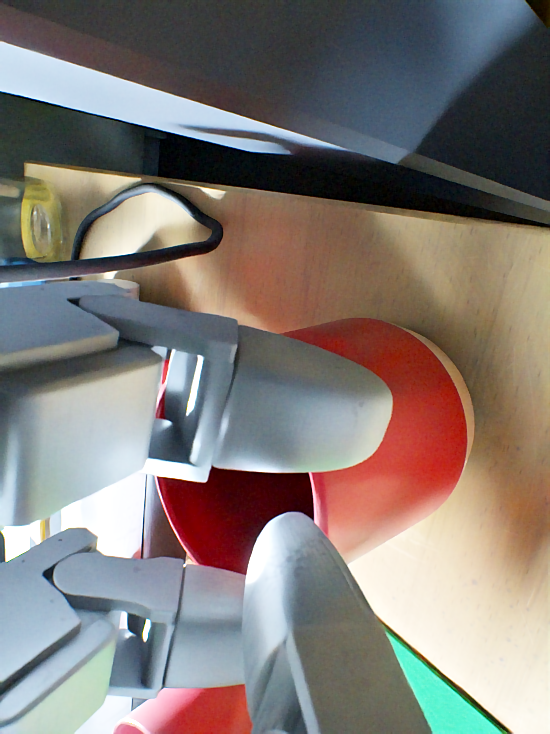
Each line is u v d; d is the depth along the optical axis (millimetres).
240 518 194
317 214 237
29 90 175
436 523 218
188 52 137
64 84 153
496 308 187
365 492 139
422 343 186
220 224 266
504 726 210
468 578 211
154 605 98
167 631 99
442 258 199
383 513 148
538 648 195
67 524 298
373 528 148
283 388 80
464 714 219
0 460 58
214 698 233
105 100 172
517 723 205
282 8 154
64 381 59
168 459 85
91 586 98
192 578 107
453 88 240
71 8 113
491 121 280
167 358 277
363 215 220
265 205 259
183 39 135
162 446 88
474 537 207
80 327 69
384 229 214
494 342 190
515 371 186
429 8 207
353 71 186
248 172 1483
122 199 341
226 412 80
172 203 311
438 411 168
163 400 171
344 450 88
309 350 89
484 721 213
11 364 57
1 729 75
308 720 57
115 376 65
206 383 80
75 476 66
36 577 97
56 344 62
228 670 104
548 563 188
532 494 188
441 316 202
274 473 220
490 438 196
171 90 142
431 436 163
